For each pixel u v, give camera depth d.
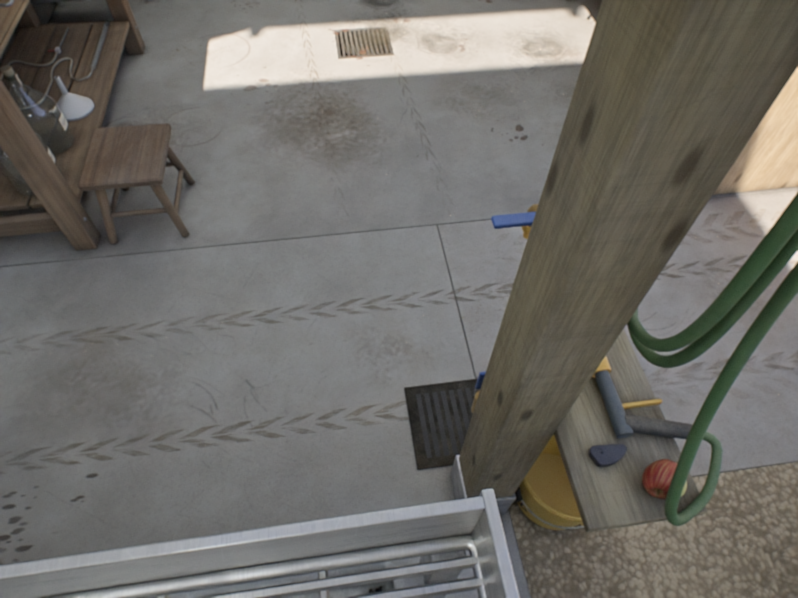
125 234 2.115
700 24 0.378
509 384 0.890
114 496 1.534
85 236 2.006
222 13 3.117
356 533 0.521
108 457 1.599
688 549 1.470
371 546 0.580
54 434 1.639
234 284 1.977
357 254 2.067
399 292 1.963
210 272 2.009
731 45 0.395
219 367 1.777
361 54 3.164
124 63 2.808
